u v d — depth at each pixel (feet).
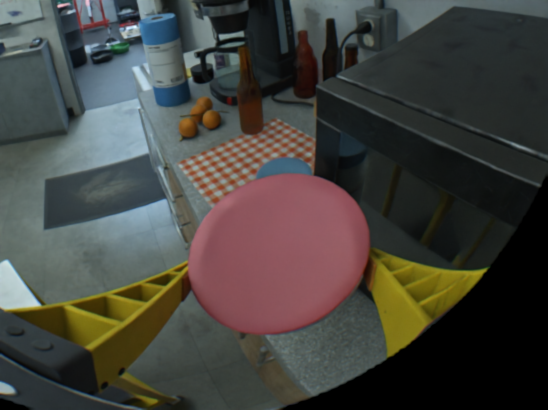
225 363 1.535
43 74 8.128
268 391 0.789
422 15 1.713
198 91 3.290
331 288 0.179
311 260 0.222
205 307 0.219
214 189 1.703
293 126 2.177
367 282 0.177
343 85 0.913
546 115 0.199
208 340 1.992
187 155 2.158
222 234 0.299
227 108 2.765
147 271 3.431
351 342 0.373
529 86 0.353
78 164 6.807
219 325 2.219
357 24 2.252
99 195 5.509
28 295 1.154
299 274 0.214
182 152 2.212
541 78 0.320
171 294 0.225
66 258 3.786
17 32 9.164
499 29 0.739
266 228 0.282
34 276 3.314
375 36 2.028
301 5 3.288
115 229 4.482
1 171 6.632
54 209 5.129
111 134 8.139
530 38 0.522
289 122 2.251
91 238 4.281
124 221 4.677
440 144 0.456
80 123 9.092
